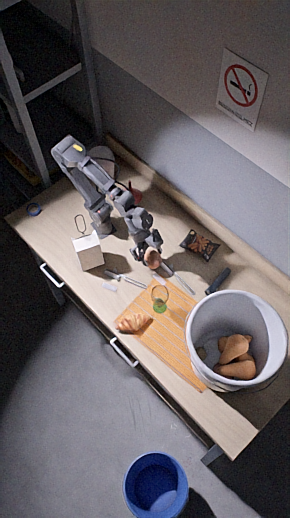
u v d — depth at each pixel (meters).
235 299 1.362
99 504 2.104
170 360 1.526
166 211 1.836
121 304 1.636
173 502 2.087
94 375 2.399
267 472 2.149
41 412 2.315
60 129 2.049
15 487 2.149
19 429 2.278
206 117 1.373
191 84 1.330
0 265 2.749
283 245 1.488
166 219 1.816
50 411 2.316
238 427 1.419
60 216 1.838
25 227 1.816
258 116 1.203
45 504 2.111
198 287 1.661
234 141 1.343
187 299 1.636
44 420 2.296
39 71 1.669
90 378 2.392
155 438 2.238
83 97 1.930
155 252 1.658
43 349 2.479
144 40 1.369
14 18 1.834
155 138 1.683
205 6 1.103
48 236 1.792
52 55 1.712
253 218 1.520
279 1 0.942
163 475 2.153
